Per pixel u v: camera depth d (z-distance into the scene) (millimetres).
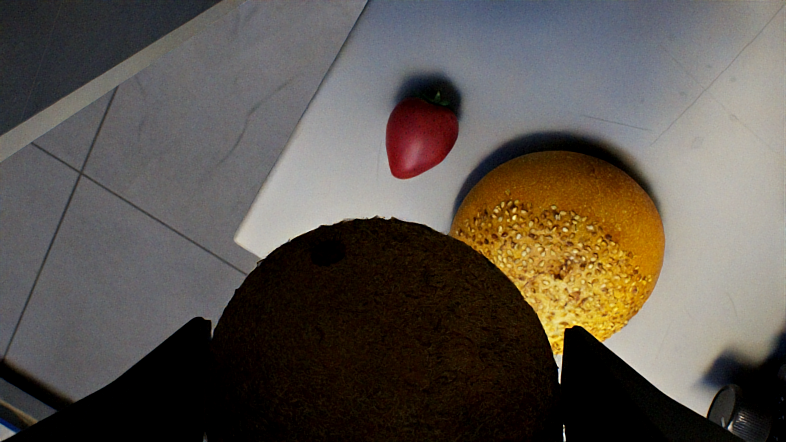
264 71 1293
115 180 1451
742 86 262
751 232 284
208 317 1552
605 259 264
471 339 110
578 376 126
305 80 1285
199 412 127
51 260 1569
